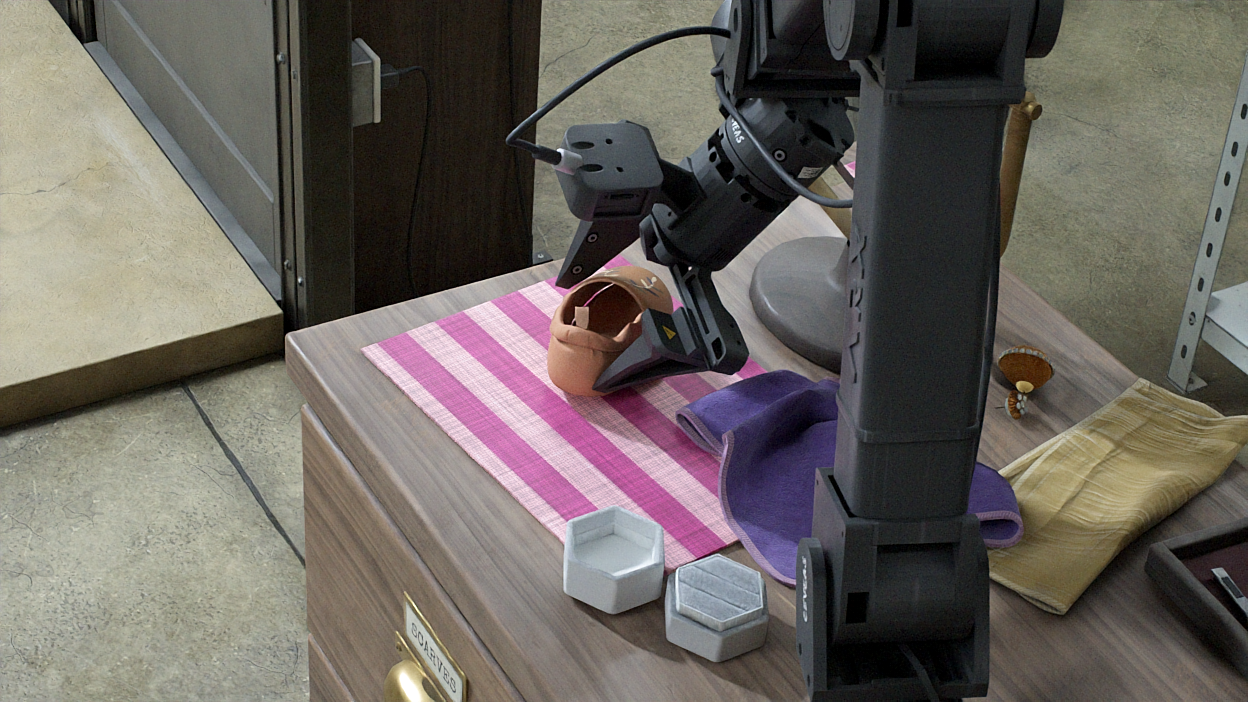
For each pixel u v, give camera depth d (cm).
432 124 277.9
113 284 280.6
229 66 281.8
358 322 136.2
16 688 232.5
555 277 140.7
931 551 99.5
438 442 127.4
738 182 121.3
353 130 272.4
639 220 131.9
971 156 92.4
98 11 323.8
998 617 118.4
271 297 280.4
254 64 273.4
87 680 234.0
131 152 305.4
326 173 263.0
